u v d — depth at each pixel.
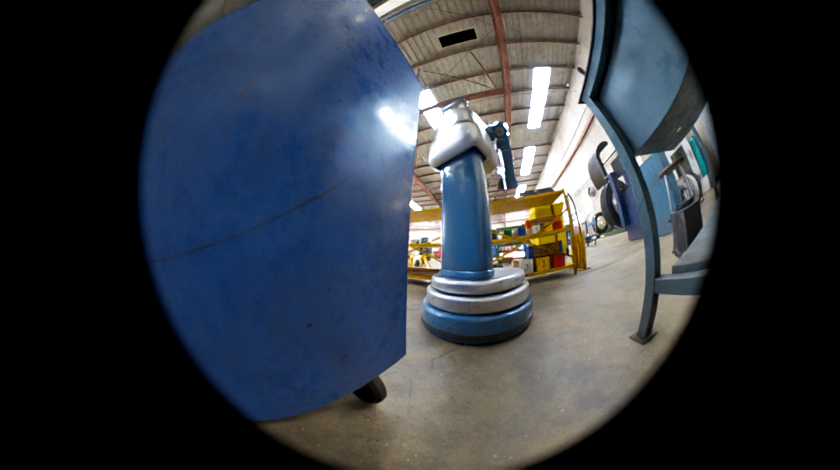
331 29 0.125
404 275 0.258
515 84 6.003
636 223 0.712
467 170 0.770
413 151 0.376
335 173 0.162
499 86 6.359
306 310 0.084
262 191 0.077
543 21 2.316
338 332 0.103
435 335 0.446
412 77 0.444
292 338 0.054
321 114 0.142
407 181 0.328
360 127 0.209
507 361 0.215
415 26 3.707
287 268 0.085
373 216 0.216
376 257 0.204
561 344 0.181
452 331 0.407
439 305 0.522
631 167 0.156
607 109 0.227
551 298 0.594
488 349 0.308
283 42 0.064
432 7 2.883
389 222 0.249
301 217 0.113
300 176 0.117
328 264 0.129
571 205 7.759
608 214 1.395
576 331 0.197
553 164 10.273
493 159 0.899
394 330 0.187
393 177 0.281
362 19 0.191
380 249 0.216
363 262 0.178
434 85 6.730
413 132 0.391
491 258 0.589
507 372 0.166
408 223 0.306
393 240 0.250
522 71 5.151
